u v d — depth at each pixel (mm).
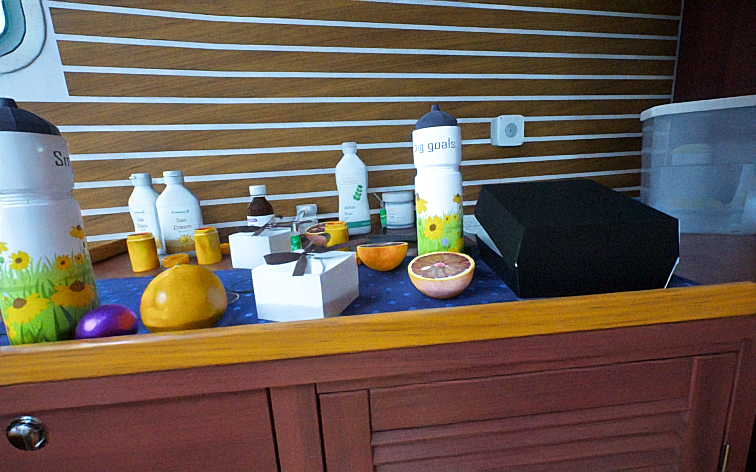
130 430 273
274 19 730
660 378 306
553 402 301
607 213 336
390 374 265
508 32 865
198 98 716
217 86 721
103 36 644
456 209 403
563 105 939
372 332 258
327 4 746
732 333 284
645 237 317
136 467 280
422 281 327
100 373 247
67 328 279
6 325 267
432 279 322
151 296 272
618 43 946
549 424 304
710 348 303
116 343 244
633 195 1058
